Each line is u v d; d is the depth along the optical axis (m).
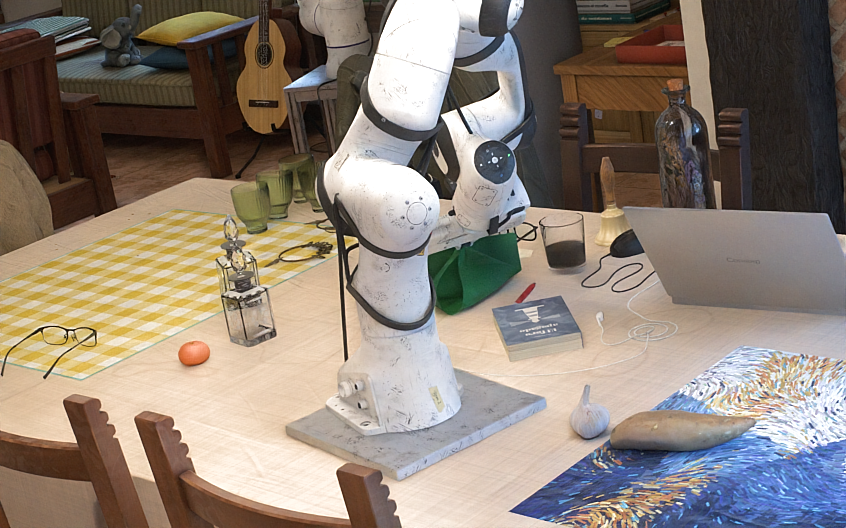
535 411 2.430
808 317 2.609
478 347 2.719
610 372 2.531
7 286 3.486
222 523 2.111
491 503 2.183
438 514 2.177
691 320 2.678
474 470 2.285
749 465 2.163
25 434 2.672
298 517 1.996
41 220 3.971
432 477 2.286
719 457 2.198
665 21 5.053
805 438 2.210
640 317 2.727
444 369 2.434
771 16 3.889
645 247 2.668
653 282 2.873
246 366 2.811
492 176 2.663
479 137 2.693
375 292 2.356
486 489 2.224
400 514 2.195
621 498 2.134
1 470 2.727
